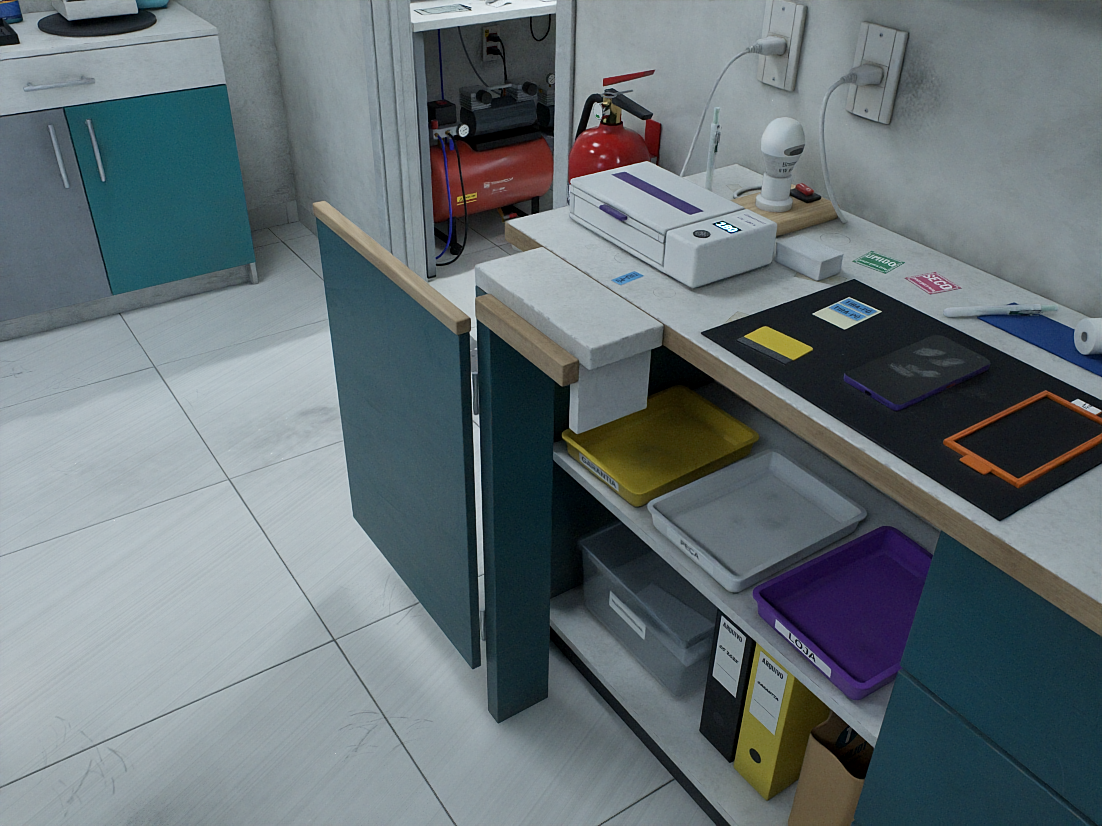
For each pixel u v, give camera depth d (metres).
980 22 1.212
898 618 1.341
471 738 1.737
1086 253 1.189
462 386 1.388
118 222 2.815
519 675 1.729
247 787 1.650
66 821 1.593
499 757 1.706
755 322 1.172
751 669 1.444
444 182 3.219
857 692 1.211
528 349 1.191
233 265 3.071
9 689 1.810
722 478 1.548
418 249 2.999
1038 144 1.198
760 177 1.576
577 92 1.941
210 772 1.672
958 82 1.260
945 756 1.045
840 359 1.104
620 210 1.311
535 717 1.777
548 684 1.840
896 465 0.947
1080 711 0.886
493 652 1.672
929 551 1.461
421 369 1.487
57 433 2.471
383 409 1.683
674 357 1.744
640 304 1.211
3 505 2.238
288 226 3.543
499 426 1.413
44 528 2.176
